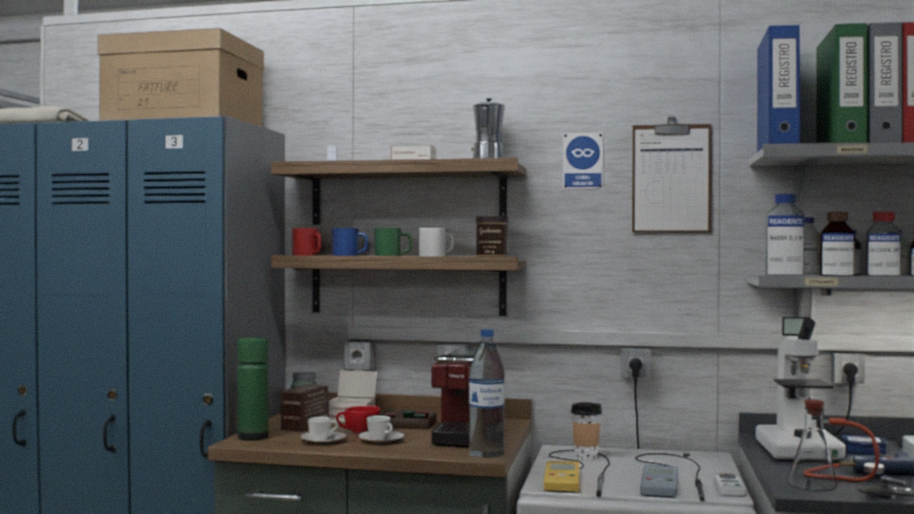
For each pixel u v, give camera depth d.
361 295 2.795
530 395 2.697
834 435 2.481
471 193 2.721
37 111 2.564
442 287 2.744
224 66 2.513
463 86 2.719
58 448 2.518
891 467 2.070
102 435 2.489
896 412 2.495
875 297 2.500
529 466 2.648
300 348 2.837
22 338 2.534
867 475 2.078
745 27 2.555
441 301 2.745
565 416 2.678
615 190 2.637
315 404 2.543
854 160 2.366
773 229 2.370
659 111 2.607
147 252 2.451
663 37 2.601
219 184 2.405
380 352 2.786
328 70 2.802
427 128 2.743
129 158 2.456
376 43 2.770
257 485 2.293
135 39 2.522
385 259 2.570
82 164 2.485
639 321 2.630
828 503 1.875
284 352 2.836
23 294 2.531
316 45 2.808
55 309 2.511
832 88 2.273
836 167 2.514
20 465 2.545
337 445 2.317
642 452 2.543
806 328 2.234
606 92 2.636
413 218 2.757
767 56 2.290
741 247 2.570
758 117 2.506
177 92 2.507
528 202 2.687
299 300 2.835
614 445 2.651
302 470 2.268
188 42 2.492
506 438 2.411
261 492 2.291
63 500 2.519
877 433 2.491
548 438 2.689
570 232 2.665
